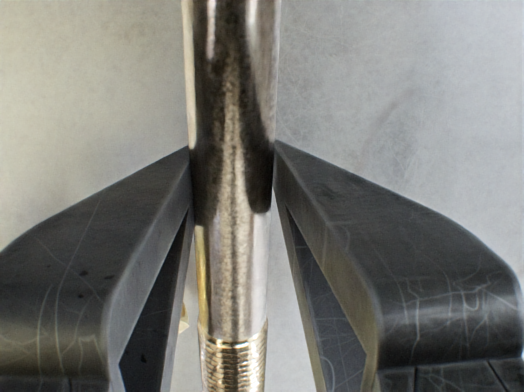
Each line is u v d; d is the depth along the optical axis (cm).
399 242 8.6
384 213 9.6
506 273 7.6
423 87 21.5
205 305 15.5
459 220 22.2
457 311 7.3
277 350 22.8
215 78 11.1
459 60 21.4
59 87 21.4
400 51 21.4
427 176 21.9
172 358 11.6
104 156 21.8
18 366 7.1
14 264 8.0
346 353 11.0
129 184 11.3
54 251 8.4
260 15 10.4
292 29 21.2
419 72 21.5
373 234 8.9
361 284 7.7
